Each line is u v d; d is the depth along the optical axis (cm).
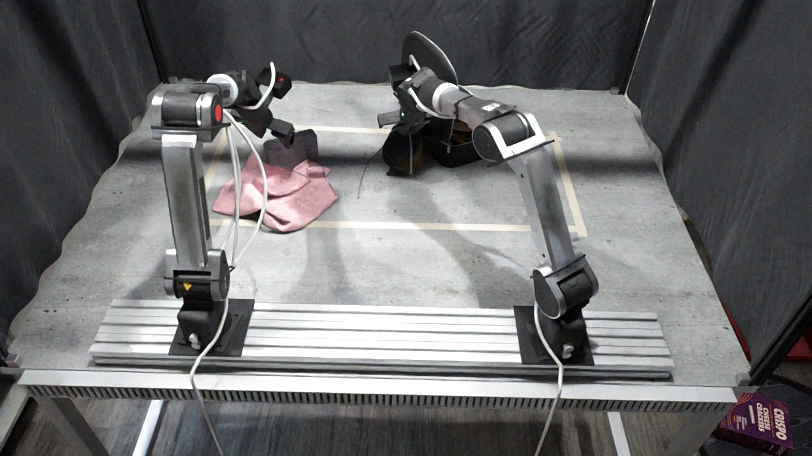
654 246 133.8
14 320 179.0
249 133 162.3
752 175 115.8
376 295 122.3
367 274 126.4
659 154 224.7
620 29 167.6
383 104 173.7
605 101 176.9
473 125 102.2
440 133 145.9
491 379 108.6
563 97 178.1
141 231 134.5
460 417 196.1
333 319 112.7
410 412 197.1
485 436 191.5
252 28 170.9
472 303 121.2
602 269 128.5
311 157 149.8
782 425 187.9
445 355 107.4
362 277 125.7
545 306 100.8
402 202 143.0
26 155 118.2
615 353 108.4
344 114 169.6
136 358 108.6
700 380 109.1
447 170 152.1
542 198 95.9
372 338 109.8
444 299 121.8
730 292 119.8
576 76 178.4
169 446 187.3
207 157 154.4
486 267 128.4
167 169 91.4
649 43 164.6
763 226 109.1
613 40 169.9
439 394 106.6
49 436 189.0
